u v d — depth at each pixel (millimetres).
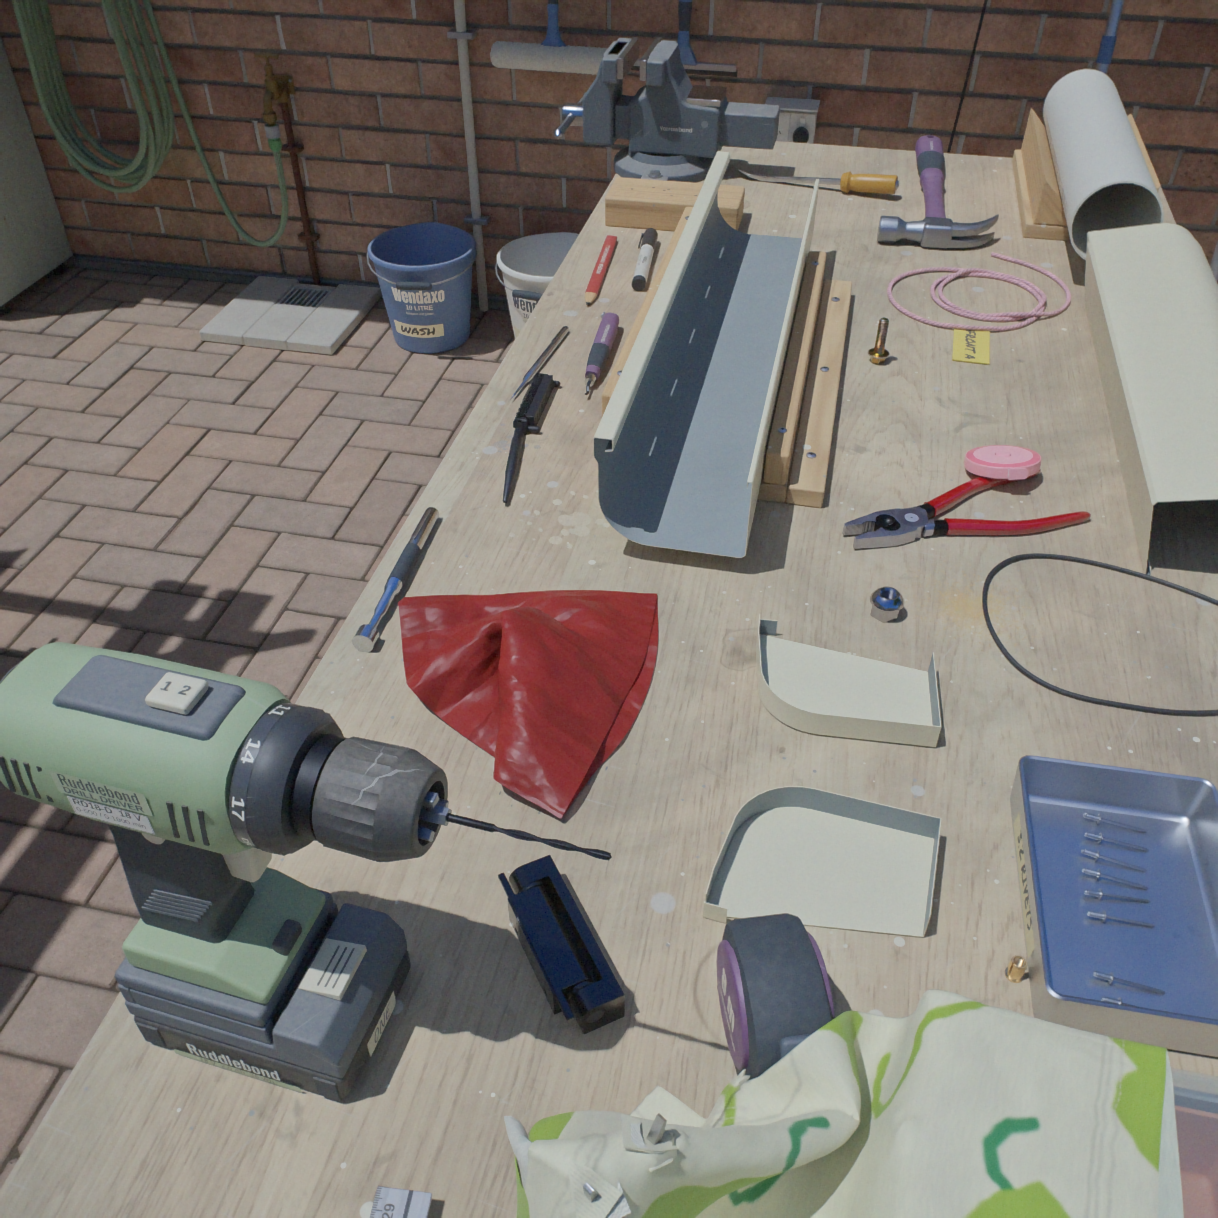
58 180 3173
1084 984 576
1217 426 845
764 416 846
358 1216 496
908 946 598
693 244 1041
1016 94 2495
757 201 1396
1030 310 1166
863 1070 516
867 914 611
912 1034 491
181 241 3213
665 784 683
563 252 2912
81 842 1737
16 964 1577
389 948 549
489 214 2955
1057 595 818
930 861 638
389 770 410
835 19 2476
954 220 1349
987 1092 459
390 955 549
